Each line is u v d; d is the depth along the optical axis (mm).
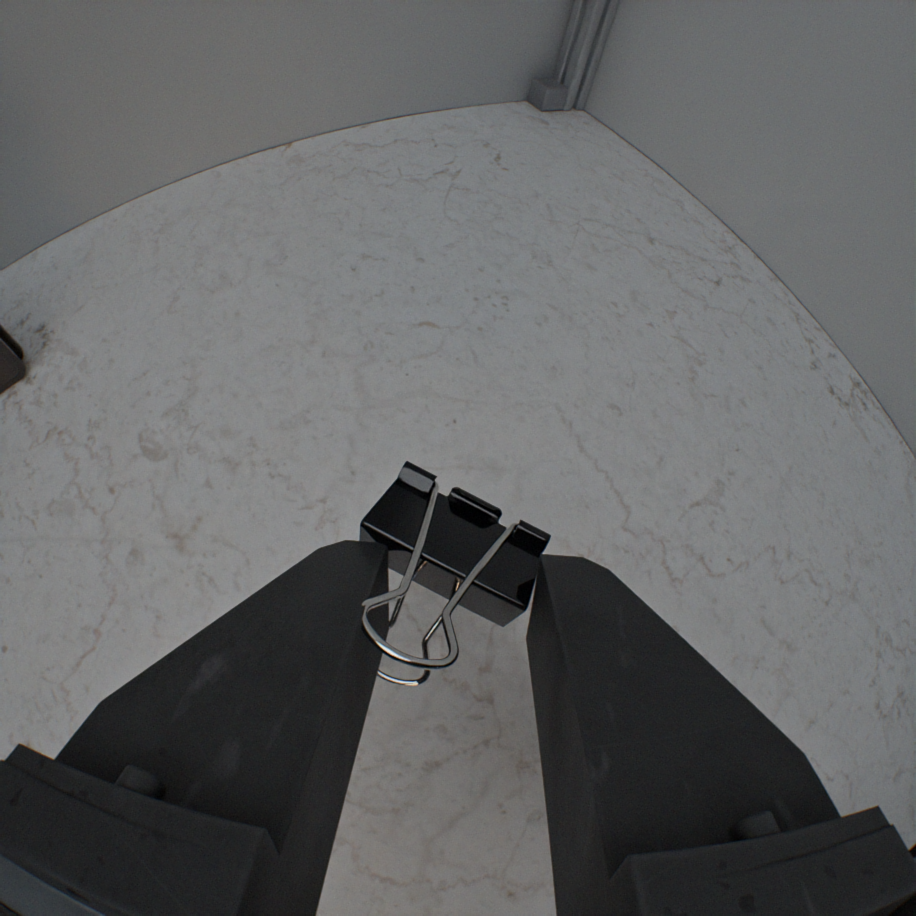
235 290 248
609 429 239
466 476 219
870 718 190
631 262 298
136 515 191
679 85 297
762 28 206
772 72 225
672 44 275
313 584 86
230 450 210
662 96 318
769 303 308
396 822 157
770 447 251
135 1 153
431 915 142
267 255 261
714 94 277
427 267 269
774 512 233
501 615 105
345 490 209
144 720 50
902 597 223
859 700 194
